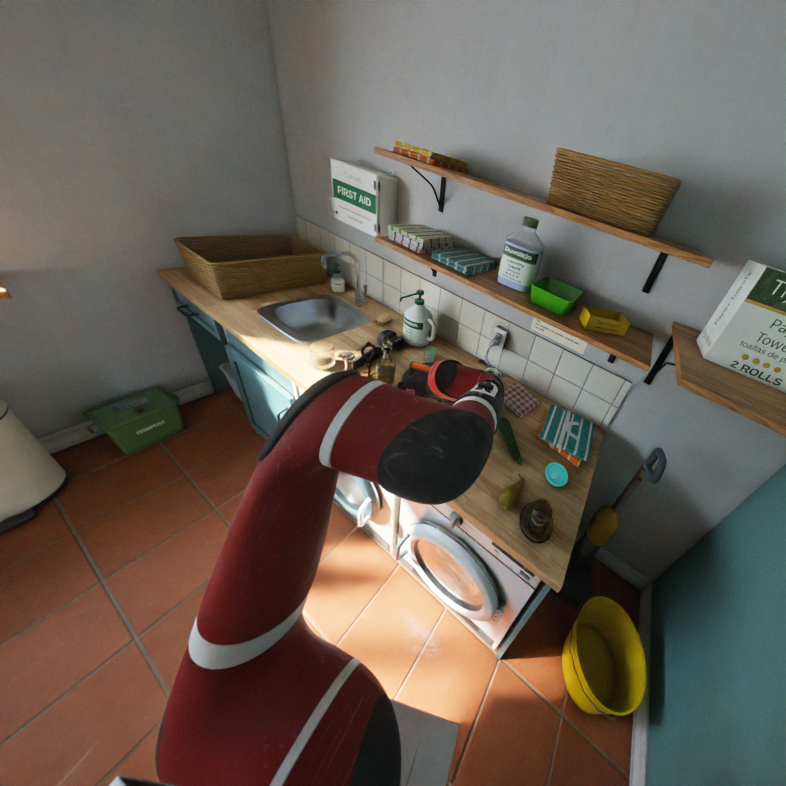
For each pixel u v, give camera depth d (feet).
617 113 2.791
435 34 3.335
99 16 3.280
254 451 5.074
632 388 3.704
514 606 3.035
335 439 0.904
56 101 3.266
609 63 2.689
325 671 1.121
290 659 1.105
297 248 5.692
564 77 2.892
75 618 3.118
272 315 4.246
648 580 4.703
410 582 4.125
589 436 3.685
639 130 2.756
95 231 3.847
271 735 0.957
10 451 3.421
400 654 3.521
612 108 2.796
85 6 3.190
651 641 4.022
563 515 2.833
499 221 3.772
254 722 0.969
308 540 1.046
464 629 3.860
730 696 2.570
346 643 3.480
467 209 3.934
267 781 0.899
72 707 2.699
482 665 3.625
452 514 2.869
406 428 0.936
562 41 2.798
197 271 4.273
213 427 5.238
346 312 4.979
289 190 5.576
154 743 2.658
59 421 4.250
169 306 4.773
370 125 4.209
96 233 3.860
